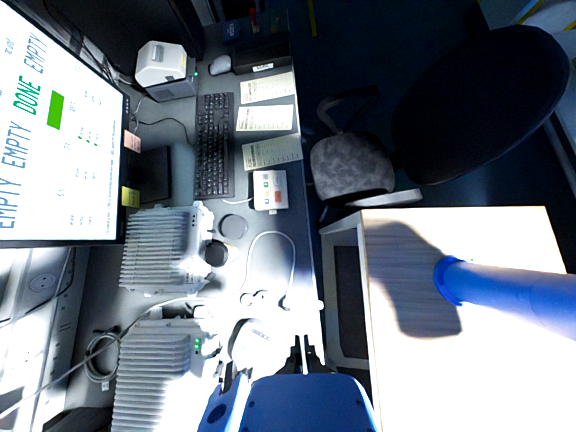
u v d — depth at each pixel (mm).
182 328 424
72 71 420
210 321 440
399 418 351
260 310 465
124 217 468
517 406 330
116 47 618
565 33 1151
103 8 517
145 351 401
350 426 100
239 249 508
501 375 342
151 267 455
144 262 447
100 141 450
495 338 355
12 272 417
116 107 513
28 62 347
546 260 369
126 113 539
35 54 360
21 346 402
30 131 330
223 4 1674
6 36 325
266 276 481
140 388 394
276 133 569
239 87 631
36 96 348
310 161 944
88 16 533
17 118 318
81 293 554
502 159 1221
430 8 1563
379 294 401
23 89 332
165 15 541
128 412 379
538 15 1144
